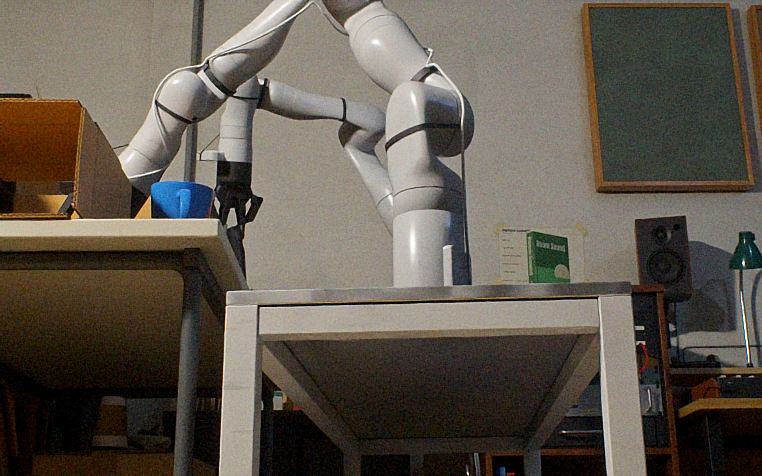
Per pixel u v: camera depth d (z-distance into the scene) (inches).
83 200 51.35
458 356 54.94
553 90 151.70
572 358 52.92
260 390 43.38
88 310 63.57
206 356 77.98
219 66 64.43
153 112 63.49
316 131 148.52
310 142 147.96
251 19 153.81
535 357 55.49
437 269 50.04
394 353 53.93
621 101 148.59
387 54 58.08
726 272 143.80
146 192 64.22
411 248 50.59
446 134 53.18
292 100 88.48
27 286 57.98
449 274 49.89
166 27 148.18
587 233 144.96
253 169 146.41
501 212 145.54
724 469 108.57
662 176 145.27
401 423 80.84
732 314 141.95
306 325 43.12
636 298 119.46
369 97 150.44
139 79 150.21
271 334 43.10
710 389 113.50
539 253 124.70
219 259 53.38
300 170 146.58
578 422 114.73
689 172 145.59
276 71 151.28
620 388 41.60
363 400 69.24
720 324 141.46
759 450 132.38
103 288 58.61
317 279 141.69
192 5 149.41
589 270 143.29
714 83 149.98
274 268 141.99
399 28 58.99
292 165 146.78
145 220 50.03
